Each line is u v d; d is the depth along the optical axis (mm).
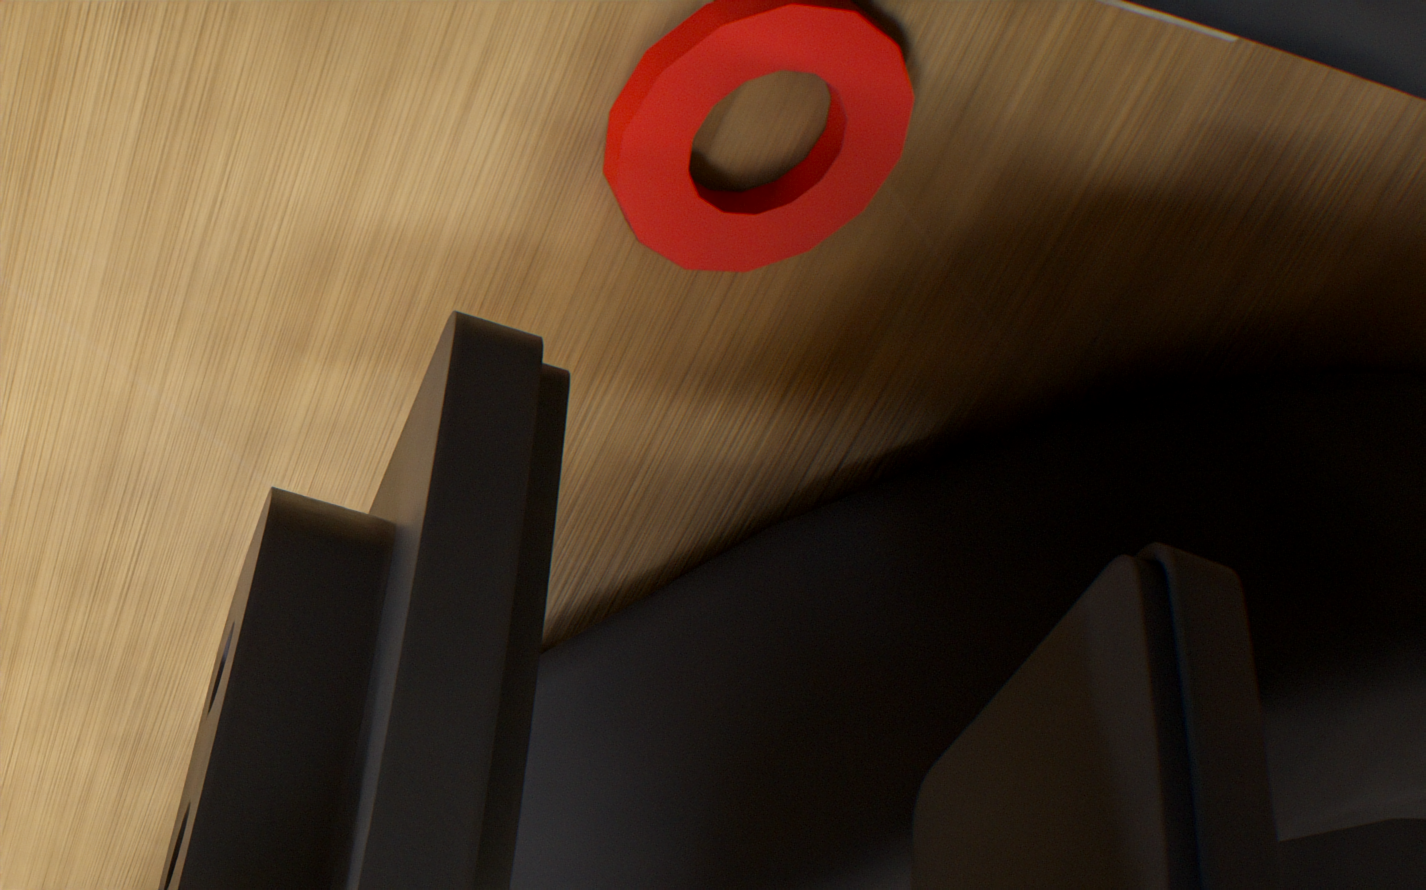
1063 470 163
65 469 162
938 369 172
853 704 160
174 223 145
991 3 141
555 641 192
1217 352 178
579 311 159
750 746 164
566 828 171
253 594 102
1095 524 160
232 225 146
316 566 104
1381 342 181
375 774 88
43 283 147
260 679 99
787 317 164
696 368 166
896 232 158
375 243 150
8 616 174
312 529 105
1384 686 147
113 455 162
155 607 177
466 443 99
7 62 131
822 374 170
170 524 169
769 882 156
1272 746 149
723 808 163
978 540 163
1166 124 153
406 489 106
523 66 139
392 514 110
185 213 144
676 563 186
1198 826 94
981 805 118
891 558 165
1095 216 160
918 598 162
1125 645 104
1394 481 161
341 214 147
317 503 107
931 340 169
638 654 173
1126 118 152
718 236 151
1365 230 168
